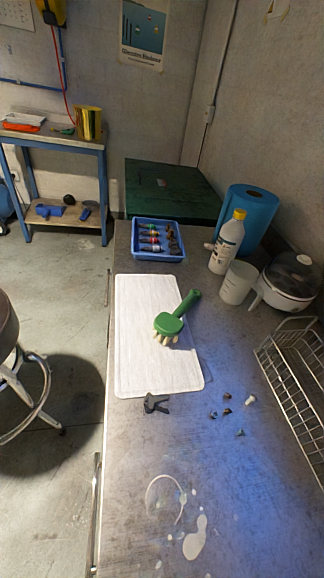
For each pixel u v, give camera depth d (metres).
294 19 0.782
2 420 1.097
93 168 2.237
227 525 0.311
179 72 1.834
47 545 0.842
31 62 1.681
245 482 0.349
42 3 1.308
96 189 2.380
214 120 1.451
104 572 0.266
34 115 1.826
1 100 1.802
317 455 0.392
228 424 0.405
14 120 1.681
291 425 0.417
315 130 0.691
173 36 1.690
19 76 1.723
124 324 0.521
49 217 2.087
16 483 0.947
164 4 1.576
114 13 1.574
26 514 0.889
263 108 0.948
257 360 0.514
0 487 0.931
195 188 1.287
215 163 1.427
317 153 0.683
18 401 1.166
